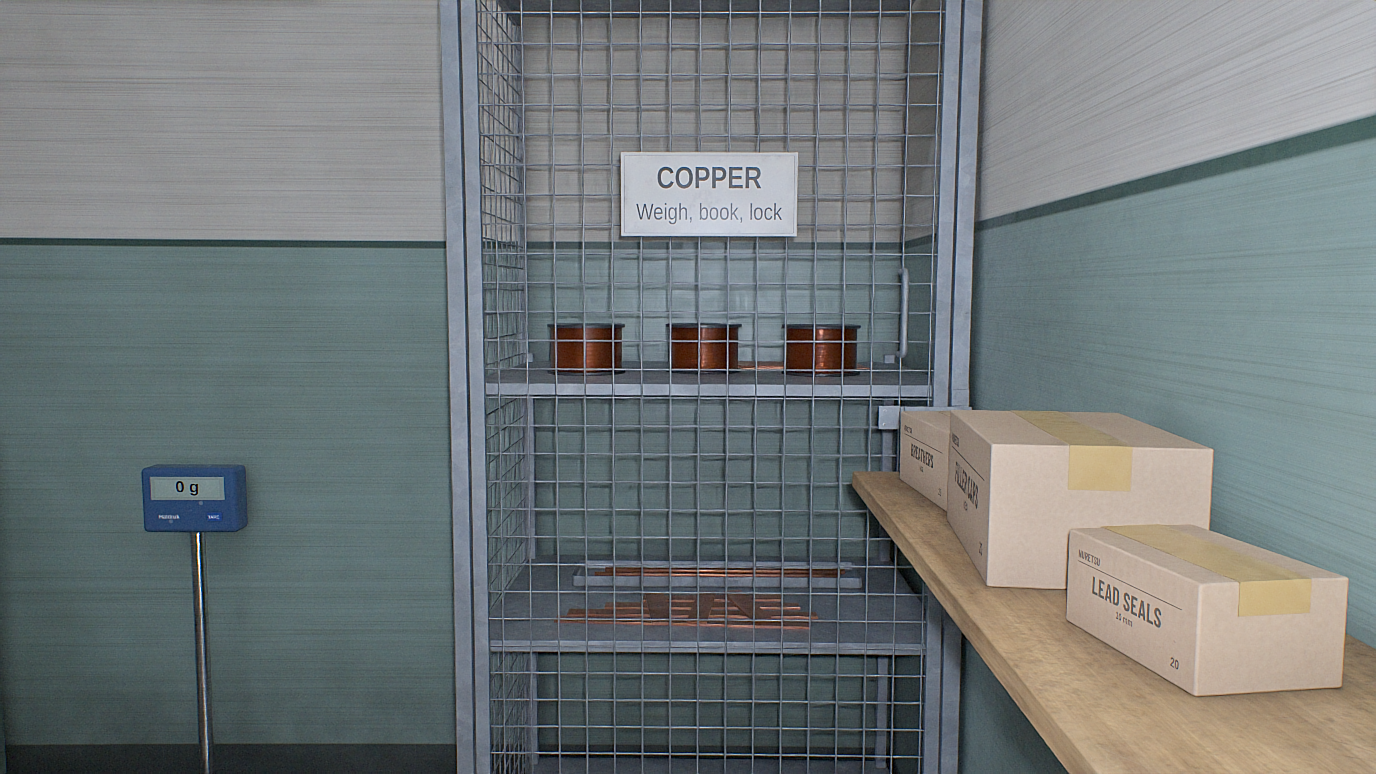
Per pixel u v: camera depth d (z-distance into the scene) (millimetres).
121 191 2333
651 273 2335
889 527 1063
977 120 1632
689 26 2275
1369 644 687
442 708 2454
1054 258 1298
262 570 2424
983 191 1634
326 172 2321
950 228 1656
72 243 2347
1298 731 548
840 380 1836
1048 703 580
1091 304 1173
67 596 2437
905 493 1186
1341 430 716
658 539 2402
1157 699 587
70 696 2464
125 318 2364
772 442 2373
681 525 2398
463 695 1748
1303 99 764
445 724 2459
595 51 2284
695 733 2452
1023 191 1427
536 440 2381
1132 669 634
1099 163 1153
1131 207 1065
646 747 2457
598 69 2288
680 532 2399
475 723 1773
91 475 2405
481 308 1681
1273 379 799
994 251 1569
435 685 2448
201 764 2389
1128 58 1078
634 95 2293
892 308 2335
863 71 2280
